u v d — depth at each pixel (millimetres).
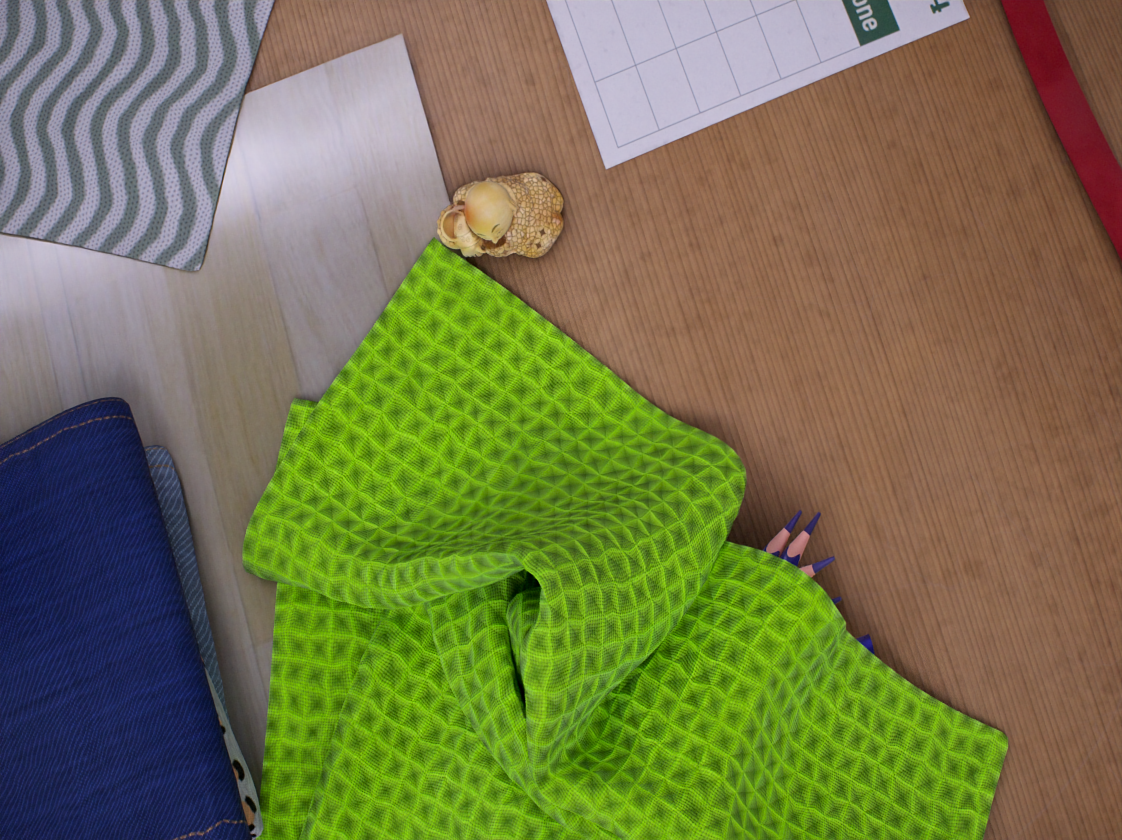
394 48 653
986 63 644
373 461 610
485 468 605
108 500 581
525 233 627
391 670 589
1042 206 630
